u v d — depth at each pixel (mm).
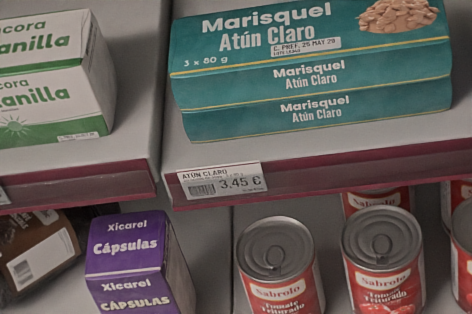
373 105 694
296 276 865
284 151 705
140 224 893
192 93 683
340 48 661
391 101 691
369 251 867
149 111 729
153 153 711
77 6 832
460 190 917
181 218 1071
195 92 682
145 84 750
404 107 696
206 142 723
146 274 855
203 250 1036
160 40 787
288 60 663
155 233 883
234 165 694
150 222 893
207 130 712
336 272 986
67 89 680
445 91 685
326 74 669
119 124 726
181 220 1069
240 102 690
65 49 676
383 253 862
